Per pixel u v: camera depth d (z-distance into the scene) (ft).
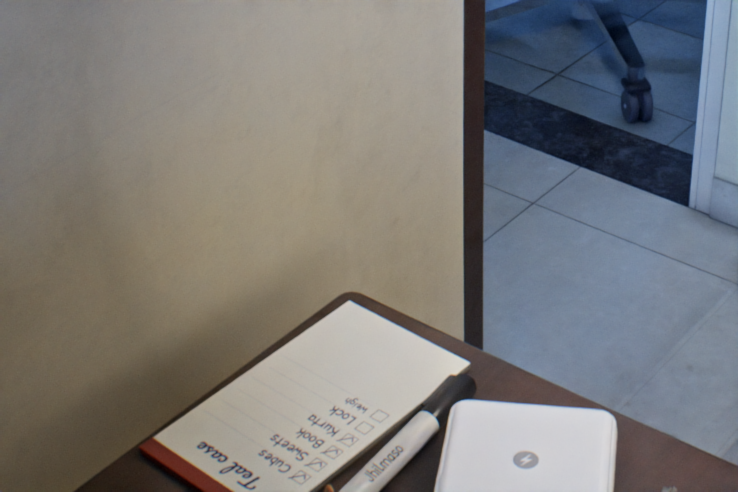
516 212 7.814
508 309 7.076
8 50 2.355
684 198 8.019
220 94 2.866
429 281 3.777
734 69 7.417
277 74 3.003
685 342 6.927
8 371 2.556
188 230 2.900
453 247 3.831
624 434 2.910
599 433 2.762
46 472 2.715
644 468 2.827
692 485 2.791
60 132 2.515
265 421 2.850
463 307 3.971
